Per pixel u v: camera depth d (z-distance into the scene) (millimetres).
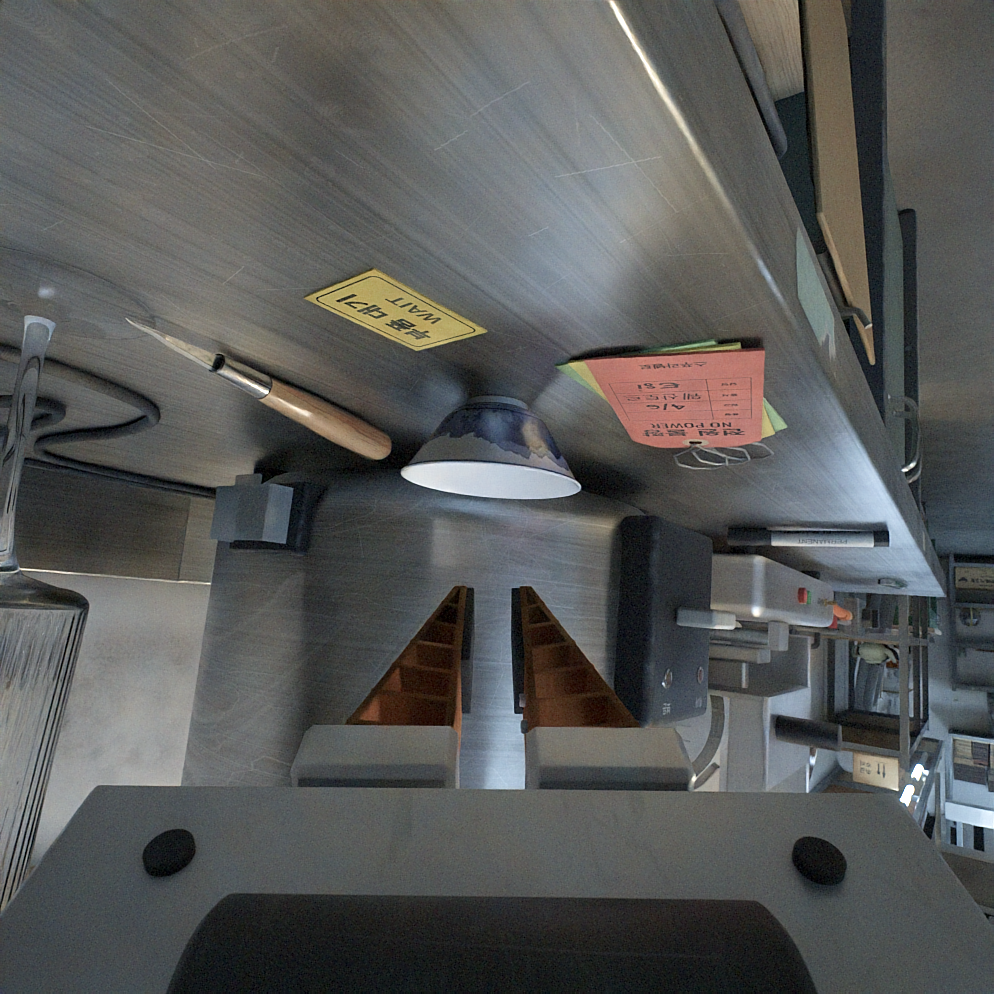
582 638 390
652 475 436
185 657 757
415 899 70
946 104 1171
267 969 60
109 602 691
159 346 271
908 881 81
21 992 69
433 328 228
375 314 221
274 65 119
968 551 6727
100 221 178
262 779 378
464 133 132
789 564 952
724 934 63
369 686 367
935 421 2859
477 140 134
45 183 162
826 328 244
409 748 107
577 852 85
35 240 191
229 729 401
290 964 61
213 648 436
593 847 85
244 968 60
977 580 6835
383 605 373
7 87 130
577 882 81
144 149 146
